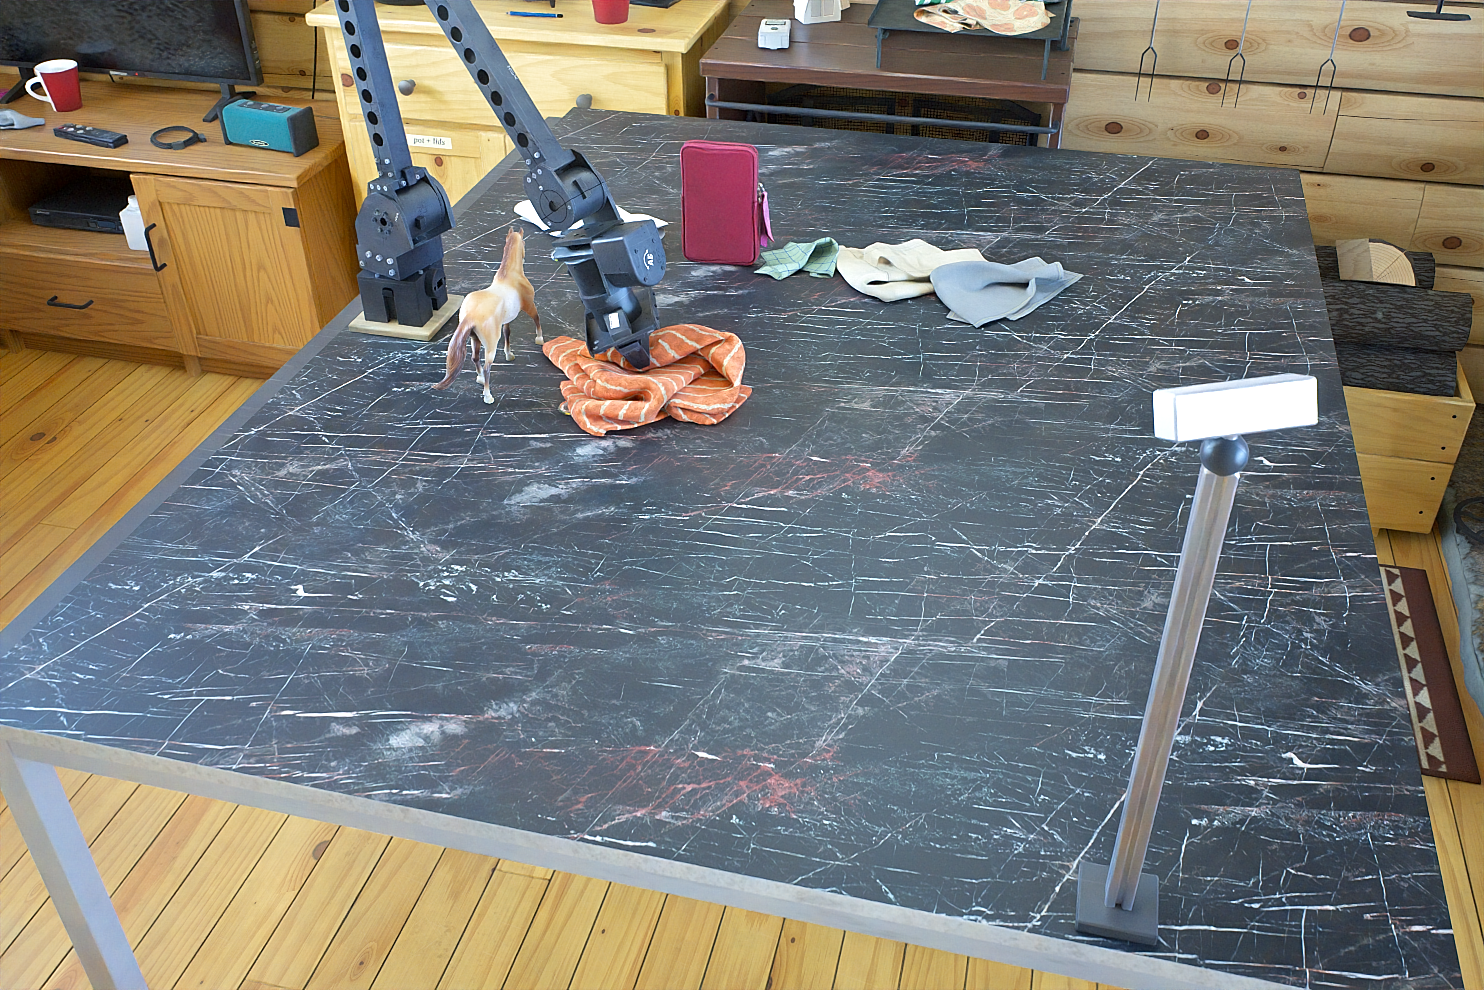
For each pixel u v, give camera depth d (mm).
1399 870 1080
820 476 1534
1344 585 1372
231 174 2884
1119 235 2057
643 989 1880
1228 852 1095
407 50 2739
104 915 1425
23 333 3345
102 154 2950
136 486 2881
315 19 2736
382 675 1269
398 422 1631
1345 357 2584
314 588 1375
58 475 2916
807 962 1915
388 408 1657
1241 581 1378
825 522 1463
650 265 1560
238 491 1515
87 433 3053
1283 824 1119
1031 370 1727
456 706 1235
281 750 1191
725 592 1367
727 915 1981
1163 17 2744
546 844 1120
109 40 3147
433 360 1753
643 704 1236
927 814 1129
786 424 1624
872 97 2877
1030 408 1652
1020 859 1090
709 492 1510
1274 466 1547
